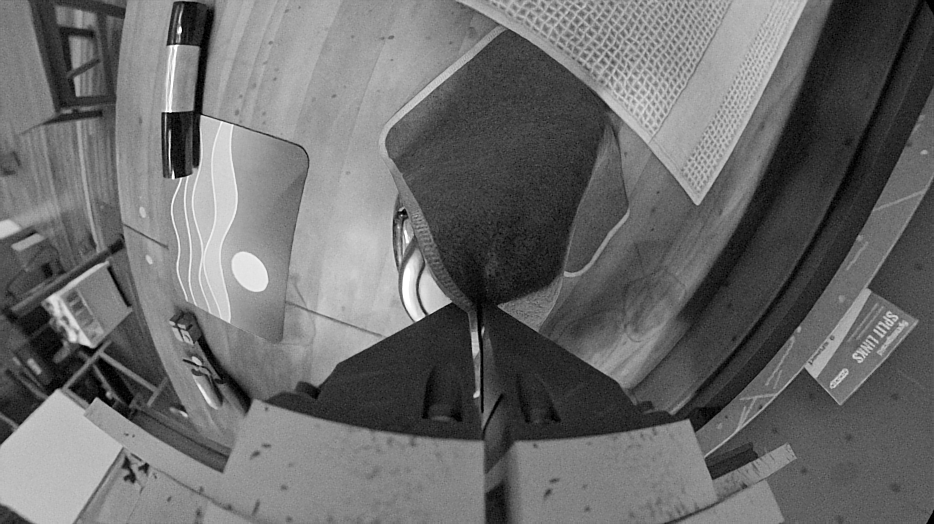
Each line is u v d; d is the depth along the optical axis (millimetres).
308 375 284
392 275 225
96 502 817
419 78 156
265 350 264
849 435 73
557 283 108
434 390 59
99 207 901
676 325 281
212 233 193
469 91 156
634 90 157
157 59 113
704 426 158
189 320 229
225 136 157
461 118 156
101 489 927
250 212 188
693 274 245
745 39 122
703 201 204
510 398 56
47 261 947
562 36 141
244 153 166
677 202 204
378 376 57
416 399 52
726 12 113
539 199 102
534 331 87
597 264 230
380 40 142
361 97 159
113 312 1120
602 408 52
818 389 112
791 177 177
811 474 87
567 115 128
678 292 255
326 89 154
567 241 111
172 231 187
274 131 163
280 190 183
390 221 203
